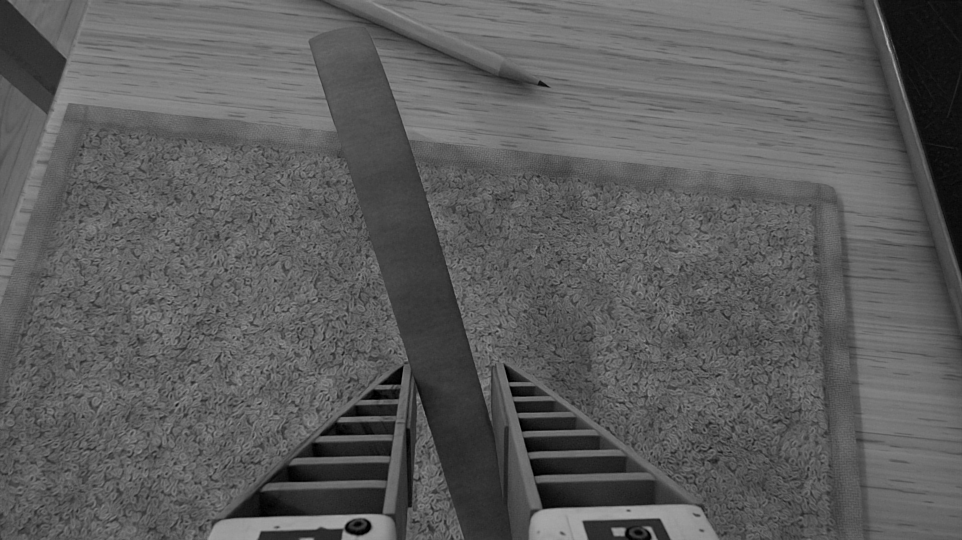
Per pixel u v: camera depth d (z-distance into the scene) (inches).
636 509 5.07
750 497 8.97
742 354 9.58
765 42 11.50
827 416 9.36
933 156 10.43
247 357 9.23
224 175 10.06
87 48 10.82
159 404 8.98
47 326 9.23
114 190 9.90
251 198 9.97
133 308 9.37
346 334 9.40
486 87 10.96
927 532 9.10
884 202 10.65
